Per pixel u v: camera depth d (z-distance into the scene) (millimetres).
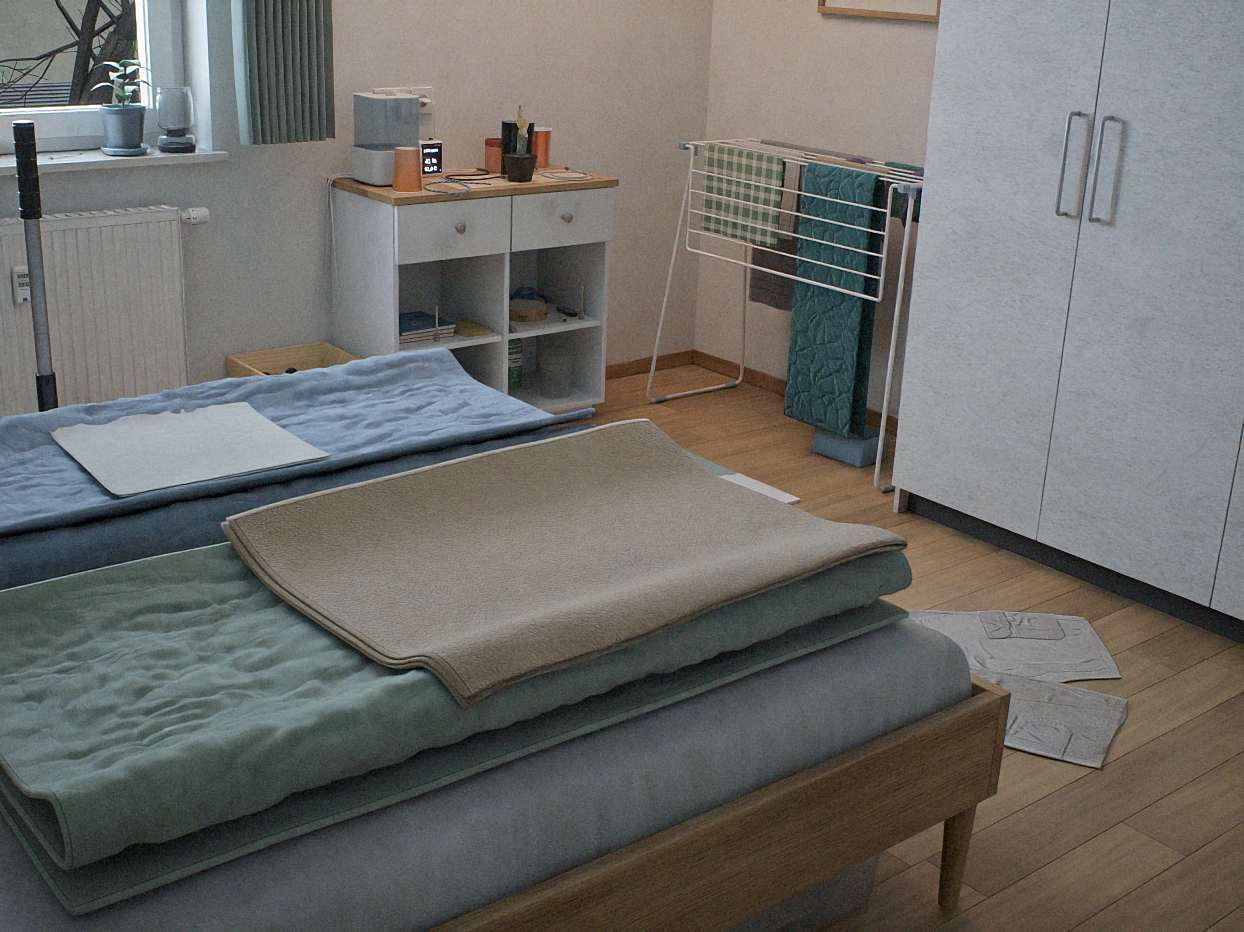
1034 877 2578
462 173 4680
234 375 4401
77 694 1850
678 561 2256
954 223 3873
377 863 1728
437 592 2120
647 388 5123
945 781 2323
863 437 4740
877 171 4428
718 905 2043
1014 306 3773
